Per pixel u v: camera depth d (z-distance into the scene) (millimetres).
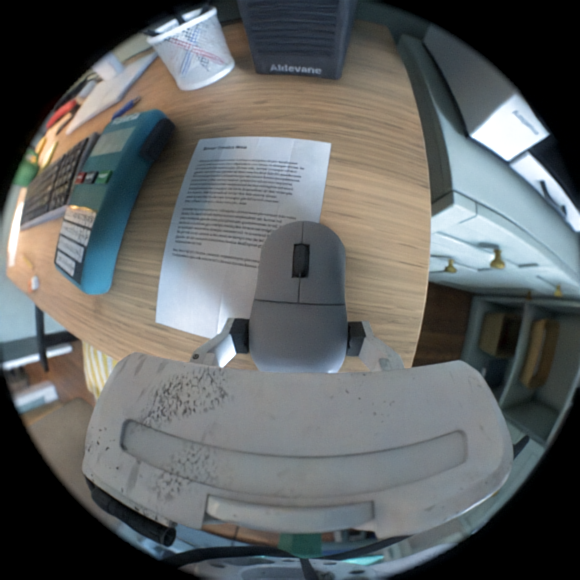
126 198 137
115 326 159
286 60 115
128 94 158
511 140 101
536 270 211
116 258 153
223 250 151
